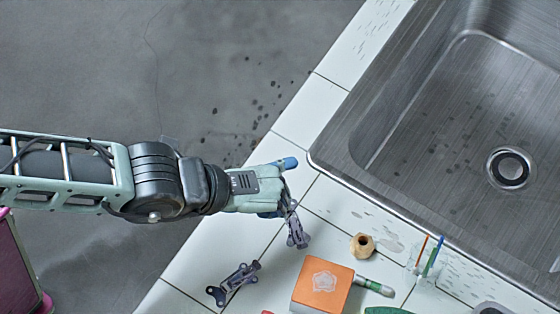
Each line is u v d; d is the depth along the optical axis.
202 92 2.697
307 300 1.536
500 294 1.596
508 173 1.892
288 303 1.581
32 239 2.516
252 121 2.666
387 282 1.599
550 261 1.826
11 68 2.711
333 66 1.756
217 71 2.724
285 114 1.716
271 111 2.679
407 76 1.842
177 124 2.656
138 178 1.361
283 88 2.708
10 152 1.281
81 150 2.618
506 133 1.929
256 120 2.667
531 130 1.934
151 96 2.688
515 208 1.867
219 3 2.812
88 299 2.457
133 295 2.464
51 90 2.687
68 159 1.317
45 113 2.659
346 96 1.733
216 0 2.816
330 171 1.671
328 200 1.654
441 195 1.873
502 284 1.603
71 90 2.689
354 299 1.587
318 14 2.806
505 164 1.899
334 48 1.771
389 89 1.776
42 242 2.513
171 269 1.598
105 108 2.669
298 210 1.645
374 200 1.652
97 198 1.353
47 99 2.676
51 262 2.493
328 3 2.822
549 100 1.961
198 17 2.792
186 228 2.538
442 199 1.870
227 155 2.624
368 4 1.810
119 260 2.499
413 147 1.912
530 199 1.875
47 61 2.722
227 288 1.588
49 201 1.324
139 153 1.375
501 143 1.920
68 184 1.294
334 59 1.762
